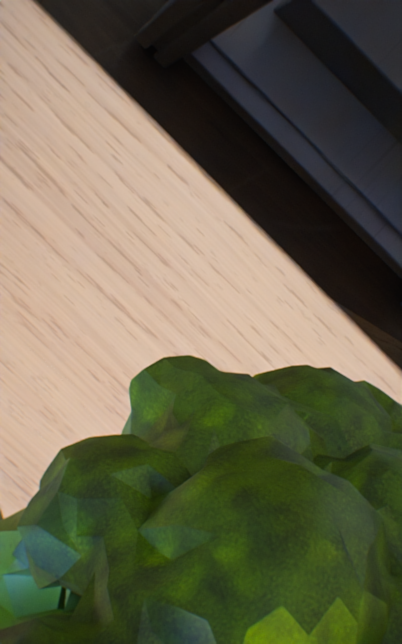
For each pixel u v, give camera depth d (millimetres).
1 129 454
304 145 1091
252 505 191
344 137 1085
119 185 464
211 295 473
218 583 184
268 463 202
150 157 465
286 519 190
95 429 469
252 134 1223
